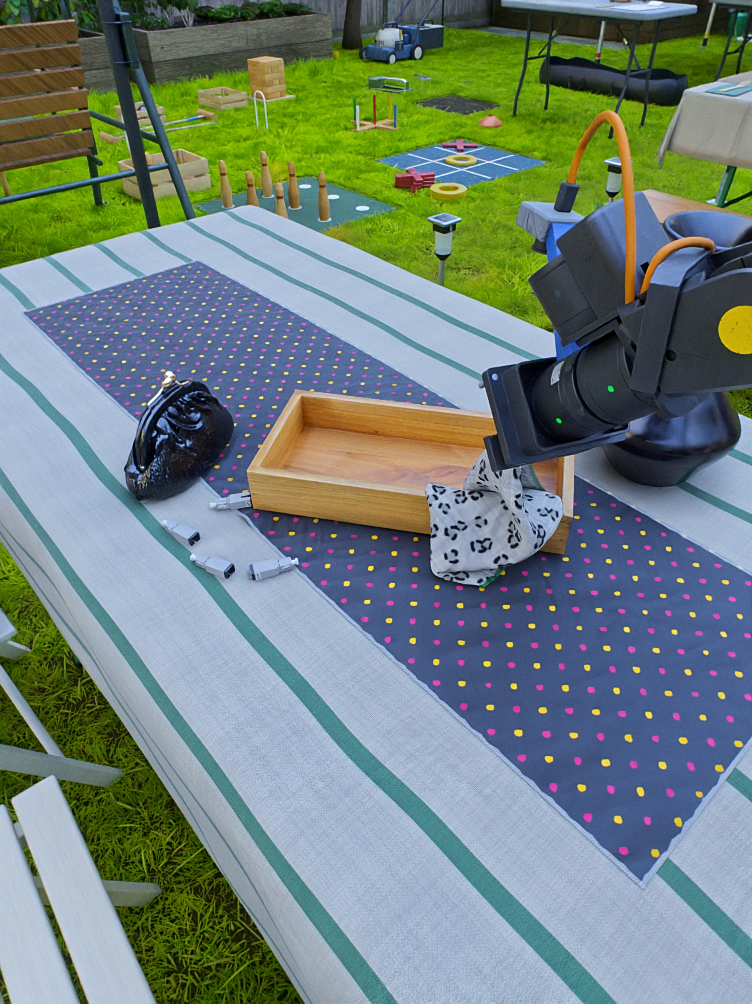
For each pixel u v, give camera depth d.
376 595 0.602
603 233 0.364
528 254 3.133
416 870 0.428
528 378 0.482
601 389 0.410
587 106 5.355
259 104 5.571
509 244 3.257
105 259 1.187
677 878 0.426
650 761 0.484
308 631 0.573
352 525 0.671
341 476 0.710
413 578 0.617
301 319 1.009
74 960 0.662
